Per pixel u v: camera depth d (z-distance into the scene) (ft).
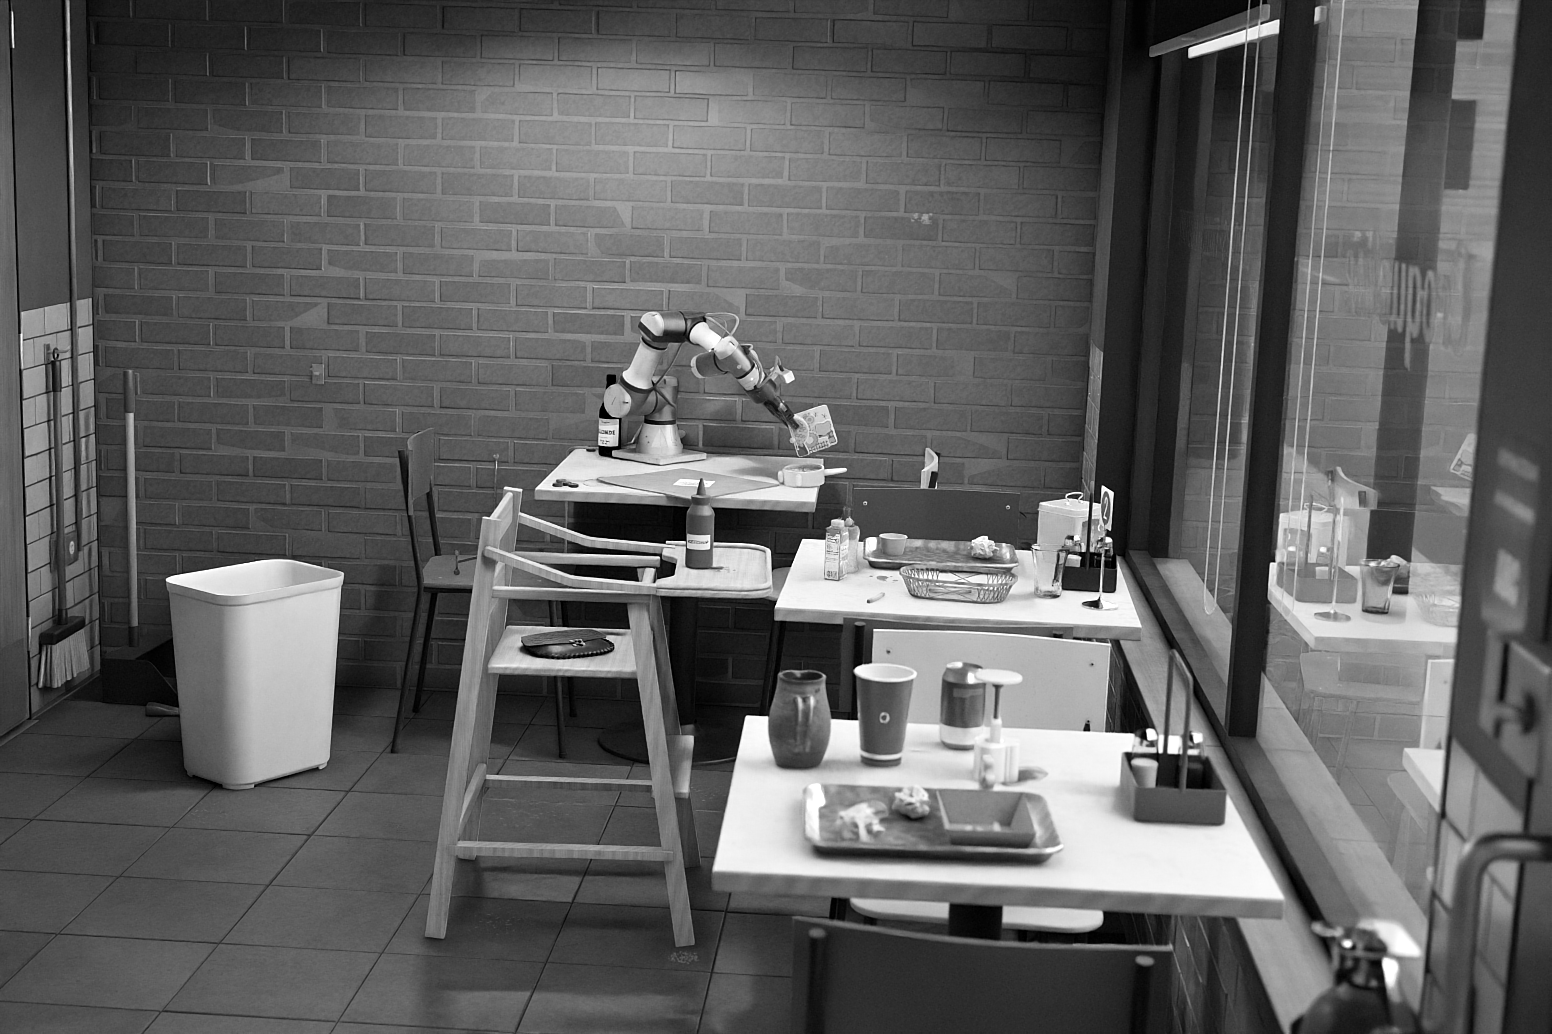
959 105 18.706
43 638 18.584
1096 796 9.568
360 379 19.485
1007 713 11.784
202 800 16.543
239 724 16.692
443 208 19.143
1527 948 5.562
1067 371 19.066
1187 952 11.485
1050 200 18.795
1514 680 5.462
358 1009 12.777
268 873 15.009
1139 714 14.095
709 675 19.790
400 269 19.277
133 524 19.289
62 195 18.677
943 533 16.563
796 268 19.049
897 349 19.130
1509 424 5.937
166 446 19.703
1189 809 9.194
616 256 19.134
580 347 19.302
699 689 19.810
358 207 19.191
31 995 12.804
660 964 13.640
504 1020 12.697
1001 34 18.562
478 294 19.267
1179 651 14.419
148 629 20.043
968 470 19.290
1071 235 18.843
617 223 19.079
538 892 14.832
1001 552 15.048
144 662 19.025
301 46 18.959
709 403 19.317
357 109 19.039
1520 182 5.942
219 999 12.845
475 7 18.802
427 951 13.711
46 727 18.331
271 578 17.772
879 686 9.778
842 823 8.712
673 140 18.909
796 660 19.710
